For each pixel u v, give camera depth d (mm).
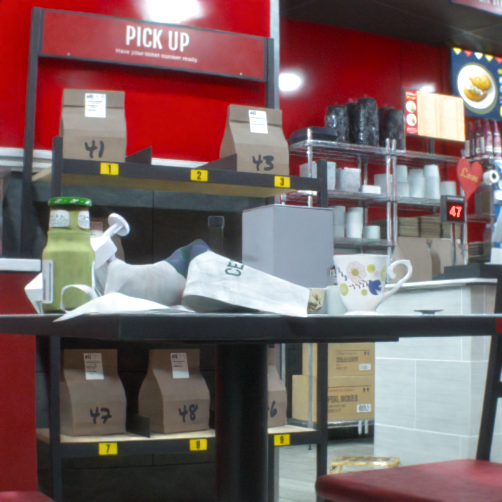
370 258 1437
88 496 2882
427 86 6545
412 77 6488
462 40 6449
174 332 995
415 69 6506
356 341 1272
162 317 990
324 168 2889
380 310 4337
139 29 2997
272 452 3124
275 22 3287
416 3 5702
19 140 2849
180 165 3067
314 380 5632
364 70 6312
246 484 1320
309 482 4358
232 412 1328
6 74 2838
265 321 1047
